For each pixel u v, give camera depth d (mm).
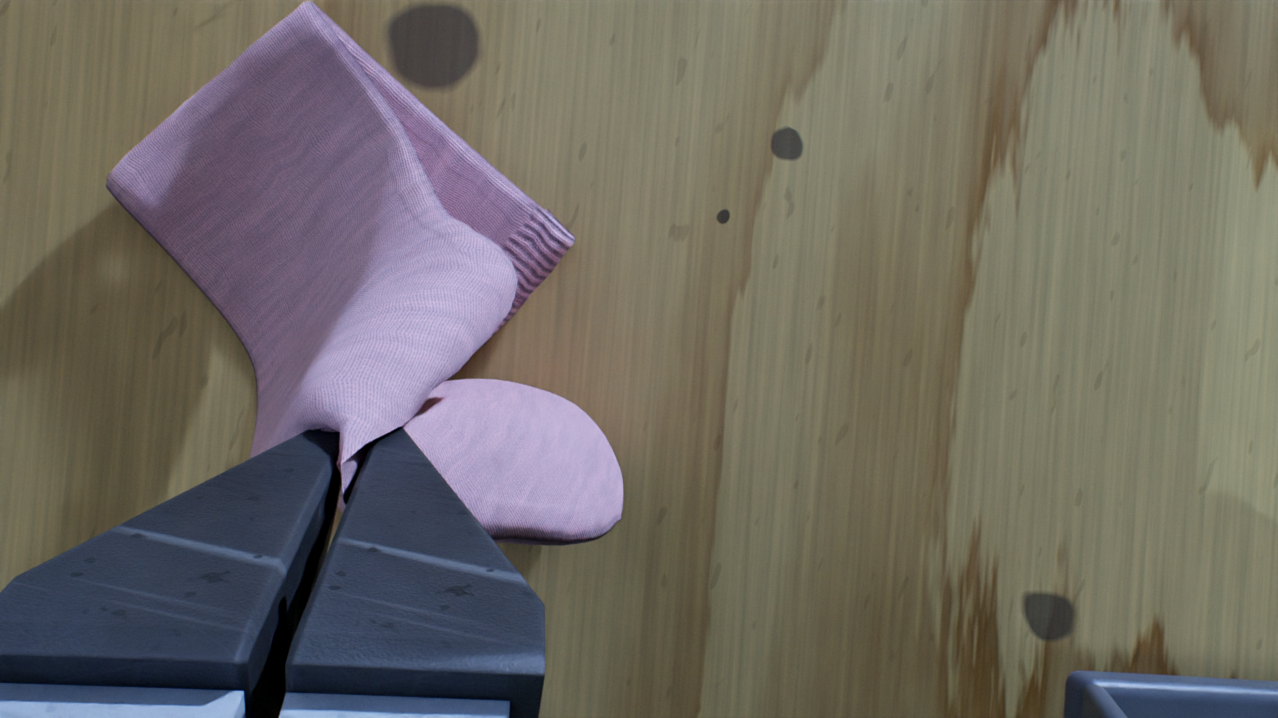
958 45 266
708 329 258
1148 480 271
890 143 263
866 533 262
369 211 226
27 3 240
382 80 247
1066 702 262
